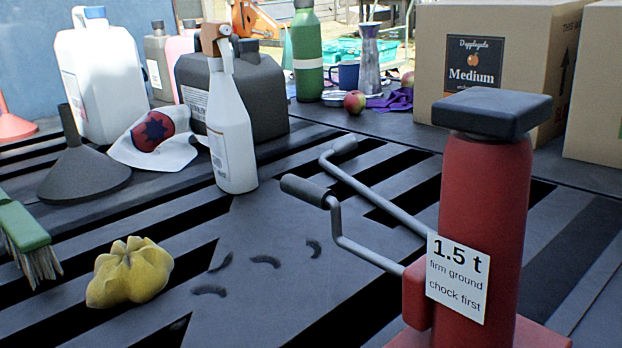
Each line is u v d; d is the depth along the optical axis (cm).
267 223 65.7
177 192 77.8
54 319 49.5
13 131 114.2
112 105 101.2
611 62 73.8
